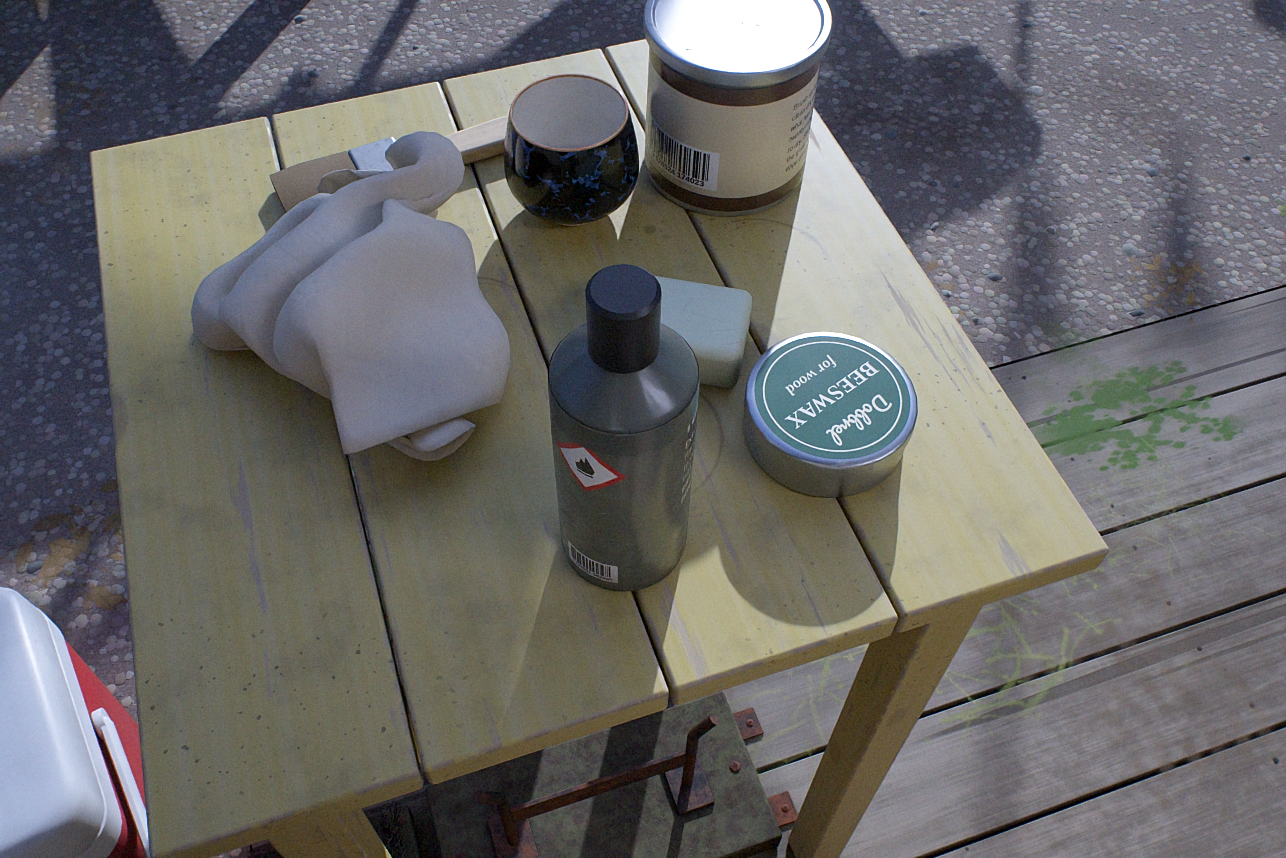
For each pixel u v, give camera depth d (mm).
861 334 683
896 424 601
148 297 697
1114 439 1495
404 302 626
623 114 713
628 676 553
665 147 719
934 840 1190
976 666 1306
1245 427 1508
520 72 829
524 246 725
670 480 506
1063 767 1237
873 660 791
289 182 740
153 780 522
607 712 543
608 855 1145
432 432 600
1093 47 1992
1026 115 1882
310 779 523
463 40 1994
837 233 733
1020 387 1547
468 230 733
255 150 777
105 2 2054
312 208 684
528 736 536
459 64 1954
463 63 1955
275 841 613
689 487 539
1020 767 1237
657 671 555
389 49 1977
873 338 681
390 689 548
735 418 645
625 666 556
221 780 522
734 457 630
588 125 746
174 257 717
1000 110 1890
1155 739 1256
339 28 2012
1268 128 1867
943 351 675
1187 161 1818
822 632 567
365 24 2019
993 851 1185
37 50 1970
